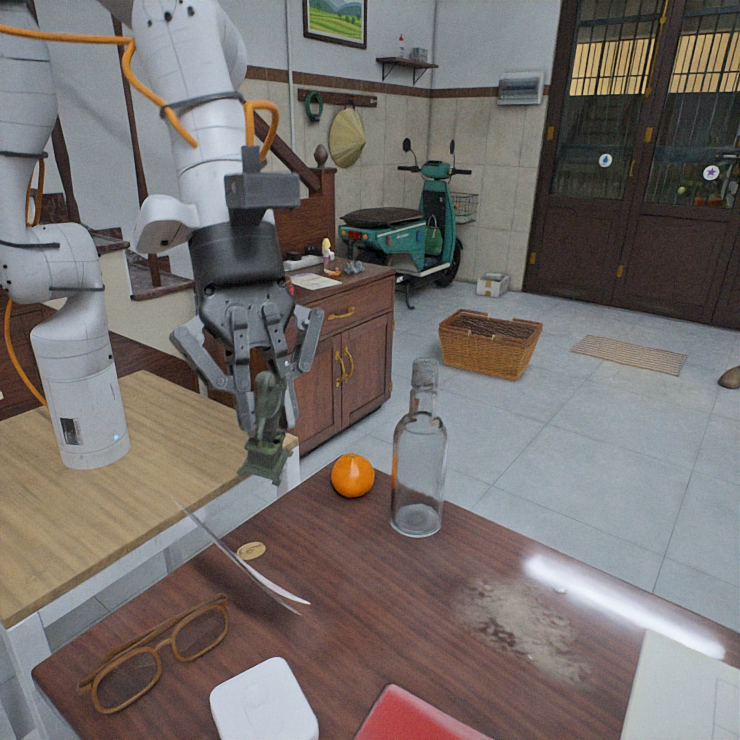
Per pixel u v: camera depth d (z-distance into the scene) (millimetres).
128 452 784
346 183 3862
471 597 545
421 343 3375
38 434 827
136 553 630
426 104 4410
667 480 2071
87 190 2440
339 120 3569
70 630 1416
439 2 4145
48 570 574
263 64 3033
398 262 3999
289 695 432
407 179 4468
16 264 607
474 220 4469
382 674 466
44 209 2307
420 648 490
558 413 2555
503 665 476
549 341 3440
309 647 490
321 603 535
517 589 555
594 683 462
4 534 623
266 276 427
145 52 412
